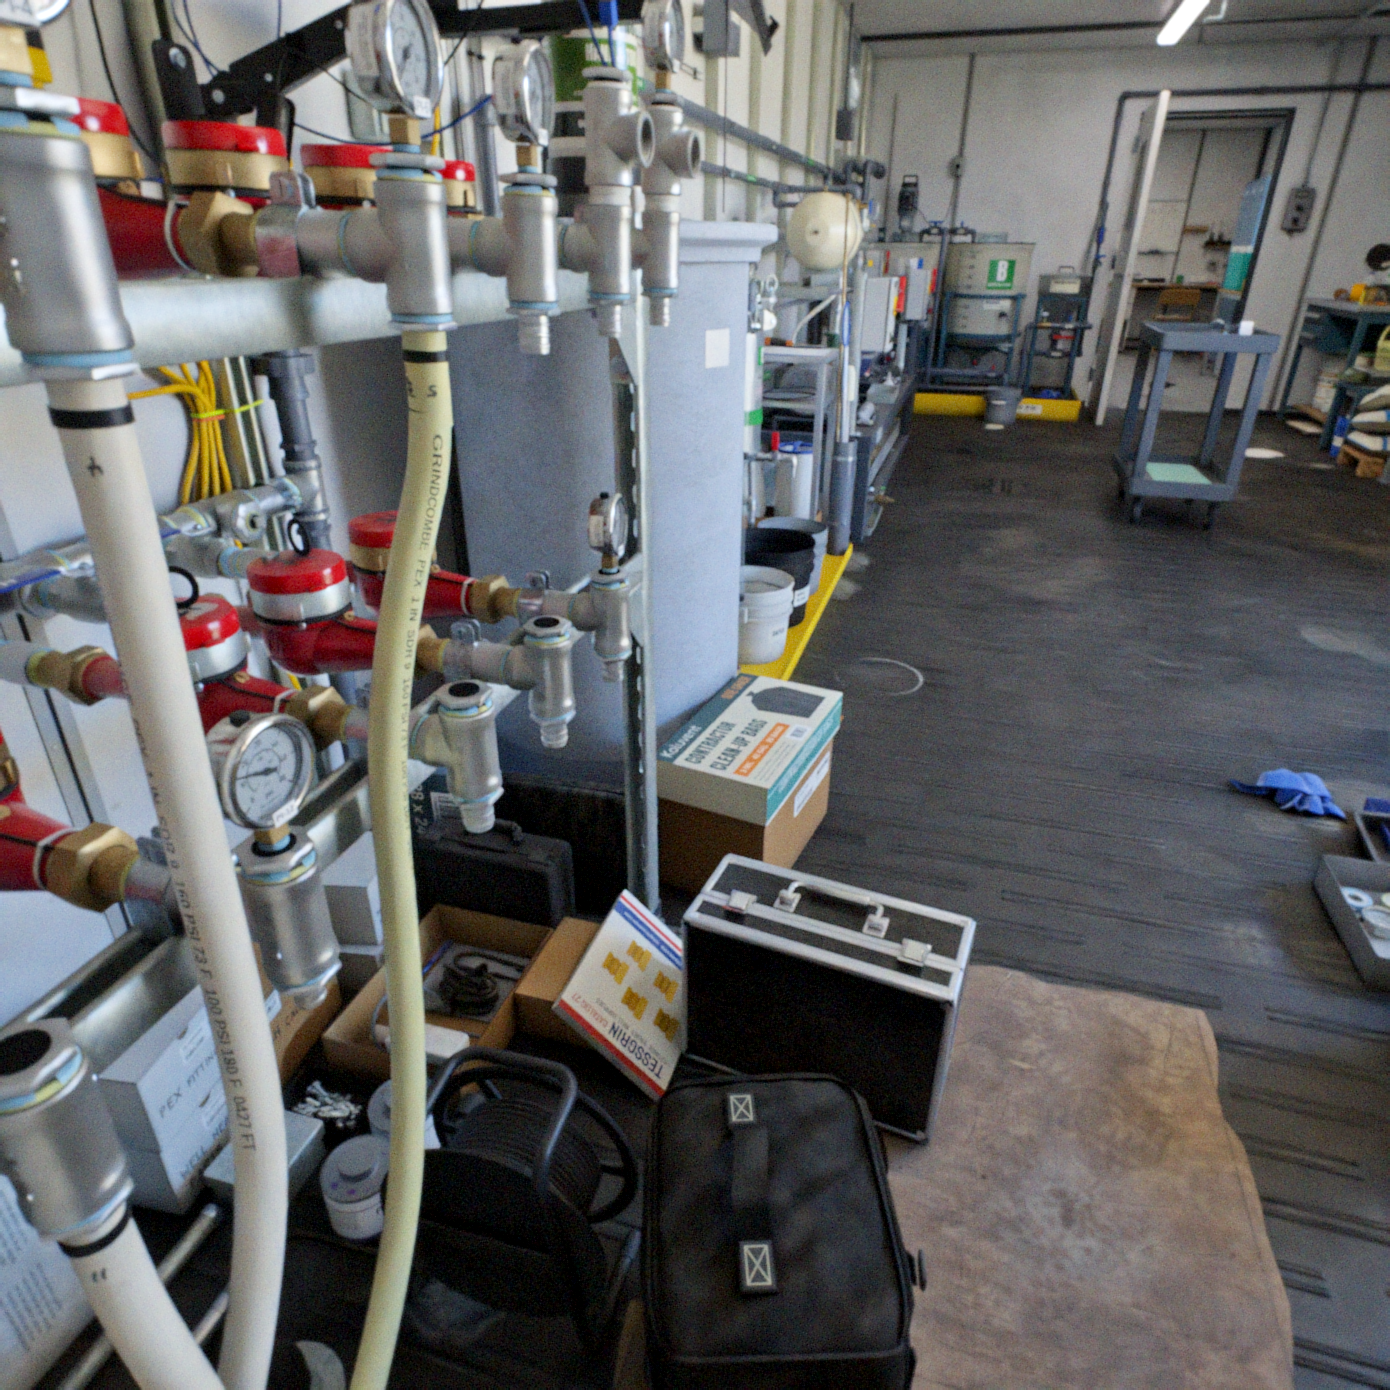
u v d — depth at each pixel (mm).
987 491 4775
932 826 1993
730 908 1288
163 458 1319
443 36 1218
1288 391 6791
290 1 1430
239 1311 539
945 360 7410
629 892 1584
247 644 821
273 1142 532
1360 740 2366
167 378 1308
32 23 331
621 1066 1331
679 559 1713
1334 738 2375
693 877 1757
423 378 613
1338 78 6138
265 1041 517
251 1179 529
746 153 3946
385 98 536
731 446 1732
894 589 3382
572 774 1872
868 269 5671
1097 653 2862
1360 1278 1124
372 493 1791
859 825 1993
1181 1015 1503
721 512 1757
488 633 1846
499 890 1570
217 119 1198
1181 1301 1093
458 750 727
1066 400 6712
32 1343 992
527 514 1645
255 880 526
